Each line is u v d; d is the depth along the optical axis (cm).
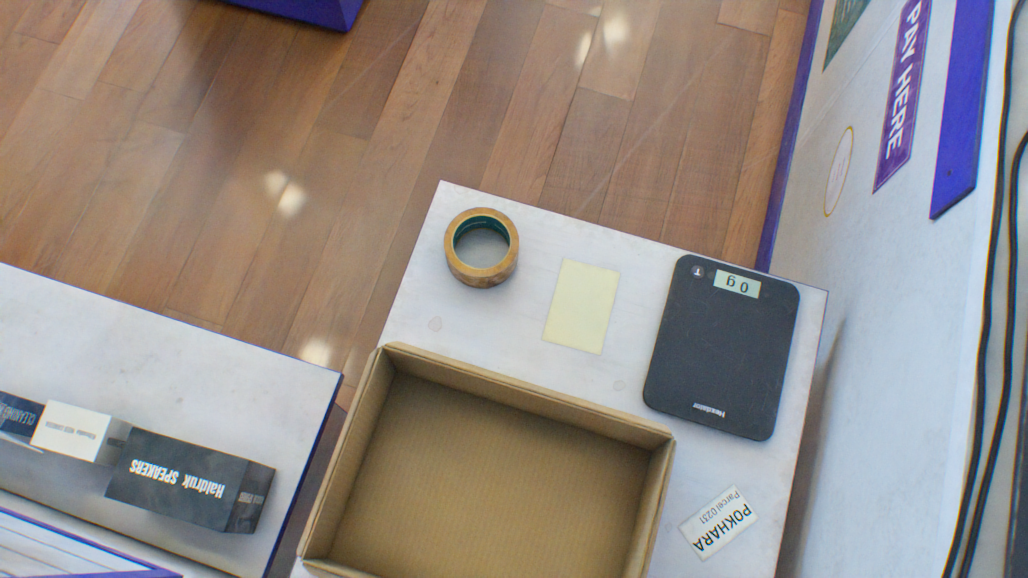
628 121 181.2
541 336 101.8
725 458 96.4
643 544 82.6
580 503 94.2
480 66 186.5
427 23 190.8
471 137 179.9
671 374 98.2
